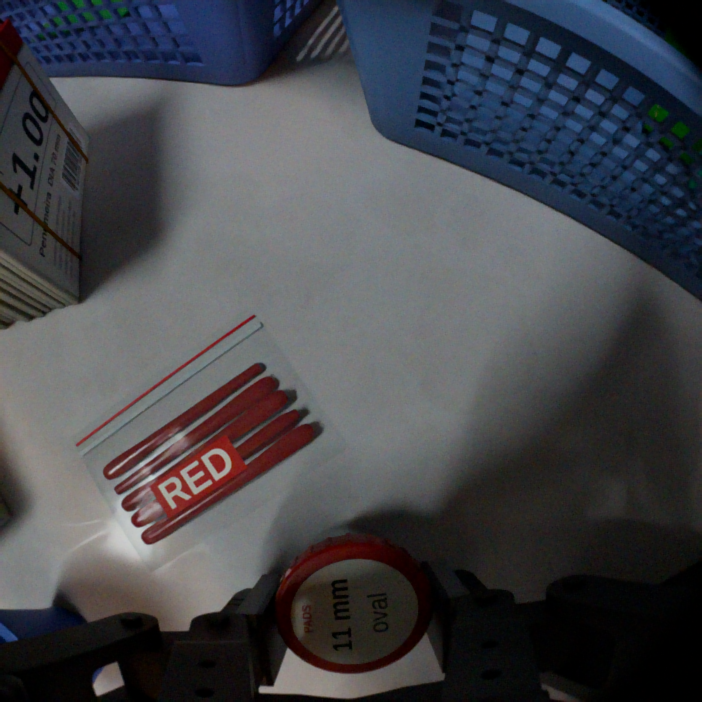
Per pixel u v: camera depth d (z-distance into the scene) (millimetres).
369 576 87
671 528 110
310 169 154
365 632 84
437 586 87
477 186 149
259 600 90
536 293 138
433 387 132
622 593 50
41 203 122
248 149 158
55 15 121
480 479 124
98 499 127
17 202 105
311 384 134
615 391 127
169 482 121
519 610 68
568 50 70
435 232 145
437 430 128
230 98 166
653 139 78
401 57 103
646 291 136
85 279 148
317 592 87
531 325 135
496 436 127
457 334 136
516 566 115
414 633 83
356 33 101
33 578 119
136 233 151
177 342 140
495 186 149
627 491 117
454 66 98
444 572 96
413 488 124
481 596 70
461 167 152
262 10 126
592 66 70
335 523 123
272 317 140
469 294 139
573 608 55
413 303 139
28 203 113
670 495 114
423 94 159
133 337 141
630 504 116
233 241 148
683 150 72
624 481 118
